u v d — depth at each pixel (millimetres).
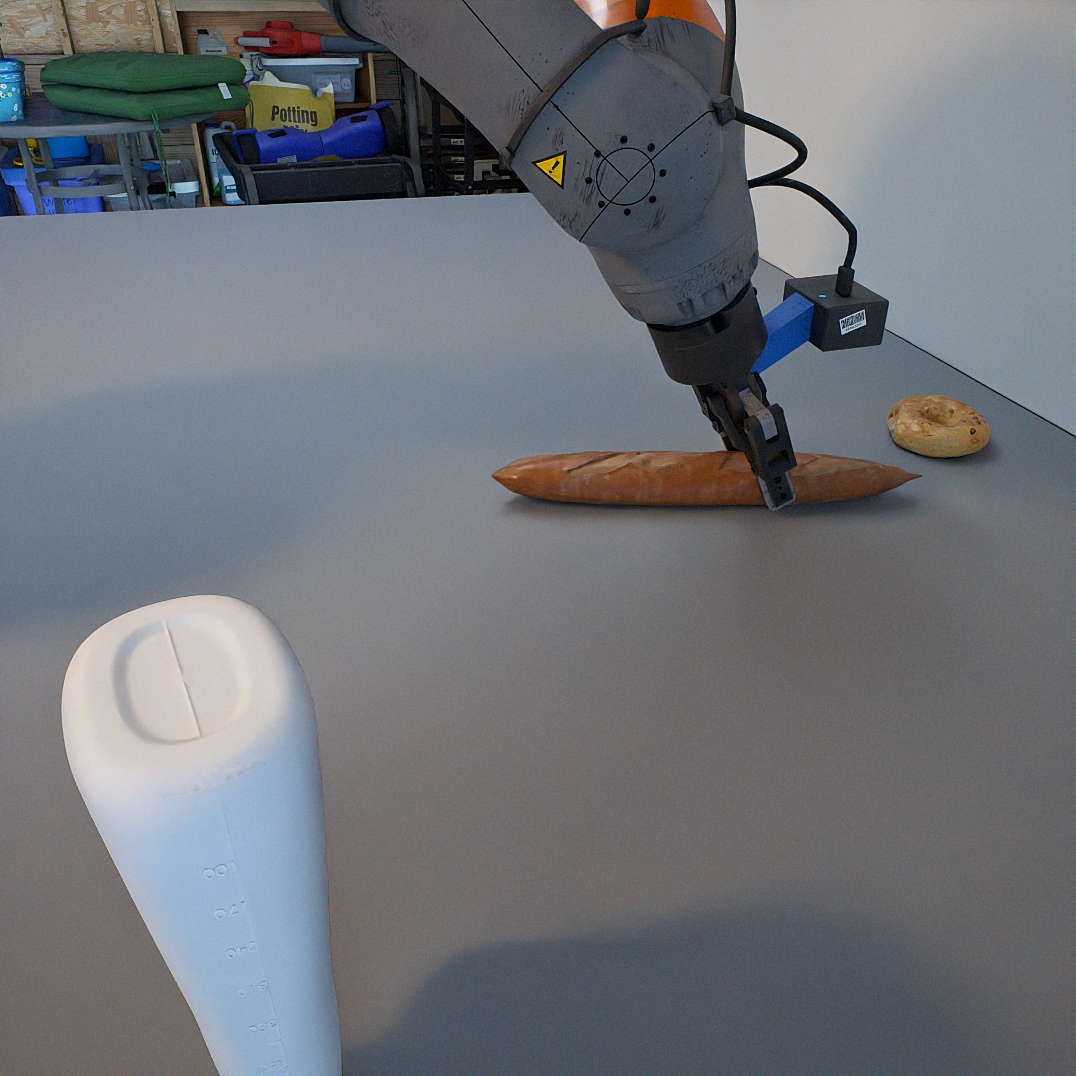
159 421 815
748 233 556
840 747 484
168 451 765
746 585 610
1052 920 397
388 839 429
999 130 849
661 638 560
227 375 908
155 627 259
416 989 366
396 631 563
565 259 1284
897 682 528
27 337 992
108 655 247
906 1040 351
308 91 3736
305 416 828
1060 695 521
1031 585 614
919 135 953
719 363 602
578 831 434
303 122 3735
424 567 623
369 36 486
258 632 256
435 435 798
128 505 689
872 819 443
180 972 248
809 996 366
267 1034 266
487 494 710
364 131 3337
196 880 218
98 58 3071
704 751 480
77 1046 345
